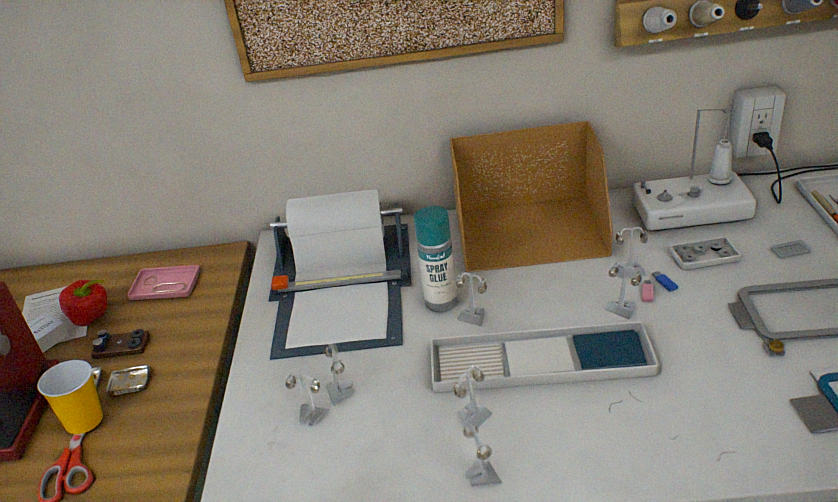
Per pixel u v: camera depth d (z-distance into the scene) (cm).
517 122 148.7
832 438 102.8
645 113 148.3
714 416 108.0
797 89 146.3
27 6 134.3
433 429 112.1
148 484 113.3
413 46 138.5
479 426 111.5
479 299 134.4
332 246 145.7
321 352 127.9
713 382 112.9
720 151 141.5
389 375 122.1
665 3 133.2
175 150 150.5
